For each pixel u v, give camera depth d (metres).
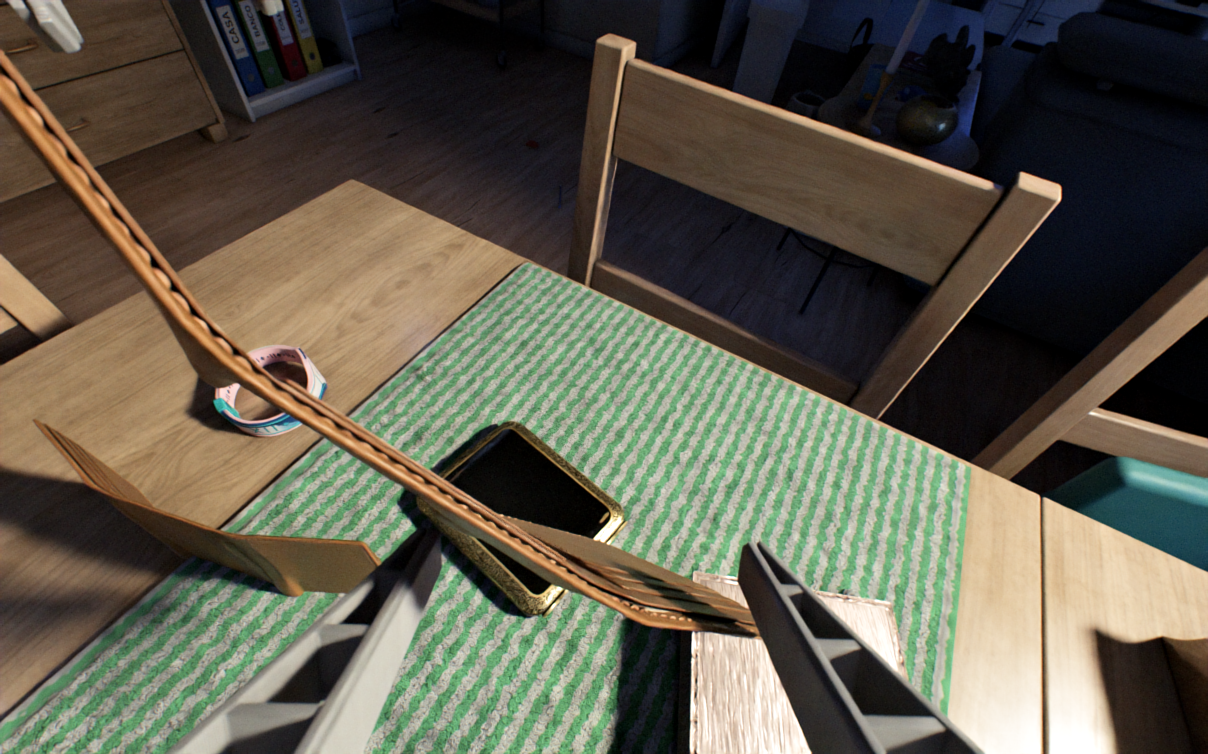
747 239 1.863
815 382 0.567
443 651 0.277
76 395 0.355
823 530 0.346
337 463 0.339
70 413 0.346
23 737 0.237
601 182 0.554
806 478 0.370
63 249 1.472
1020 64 2.123
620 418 0.386
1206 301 0.451
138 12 1.541
